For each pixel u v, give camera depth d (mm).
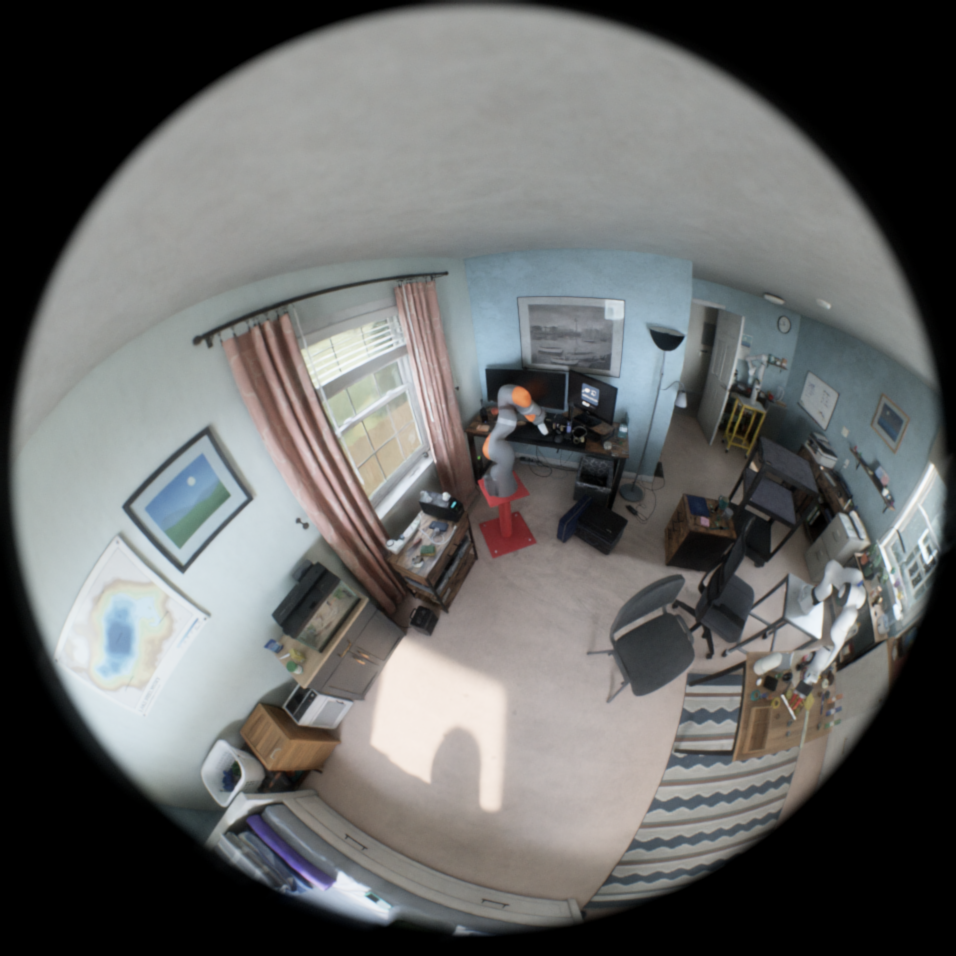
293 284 906
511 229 1061
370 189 376
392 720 1250
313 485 1256
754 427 2895
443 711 1315
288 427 1033
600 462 2810
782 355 2153
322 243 663
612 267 1657
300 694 1035
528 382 2498
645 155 202
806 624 535
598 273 1748
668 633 1127
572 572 2092
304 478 1214
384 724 1220
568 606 1857
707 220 421
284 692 1062
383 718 1258
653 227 721
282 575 1162
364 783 804
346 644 1197
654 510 2437
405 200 505
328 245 714
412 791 799
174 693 363
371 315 1423
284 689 1068
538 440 2392
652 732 908
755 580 1471
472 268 2166
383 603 1832
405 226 772
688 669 1176
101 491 269
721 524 1499
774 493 1446
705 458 2913
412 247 1215
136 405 400
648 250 1311
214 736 447
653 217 588
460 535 1895
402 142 212
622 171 304
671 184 287
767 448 1399
